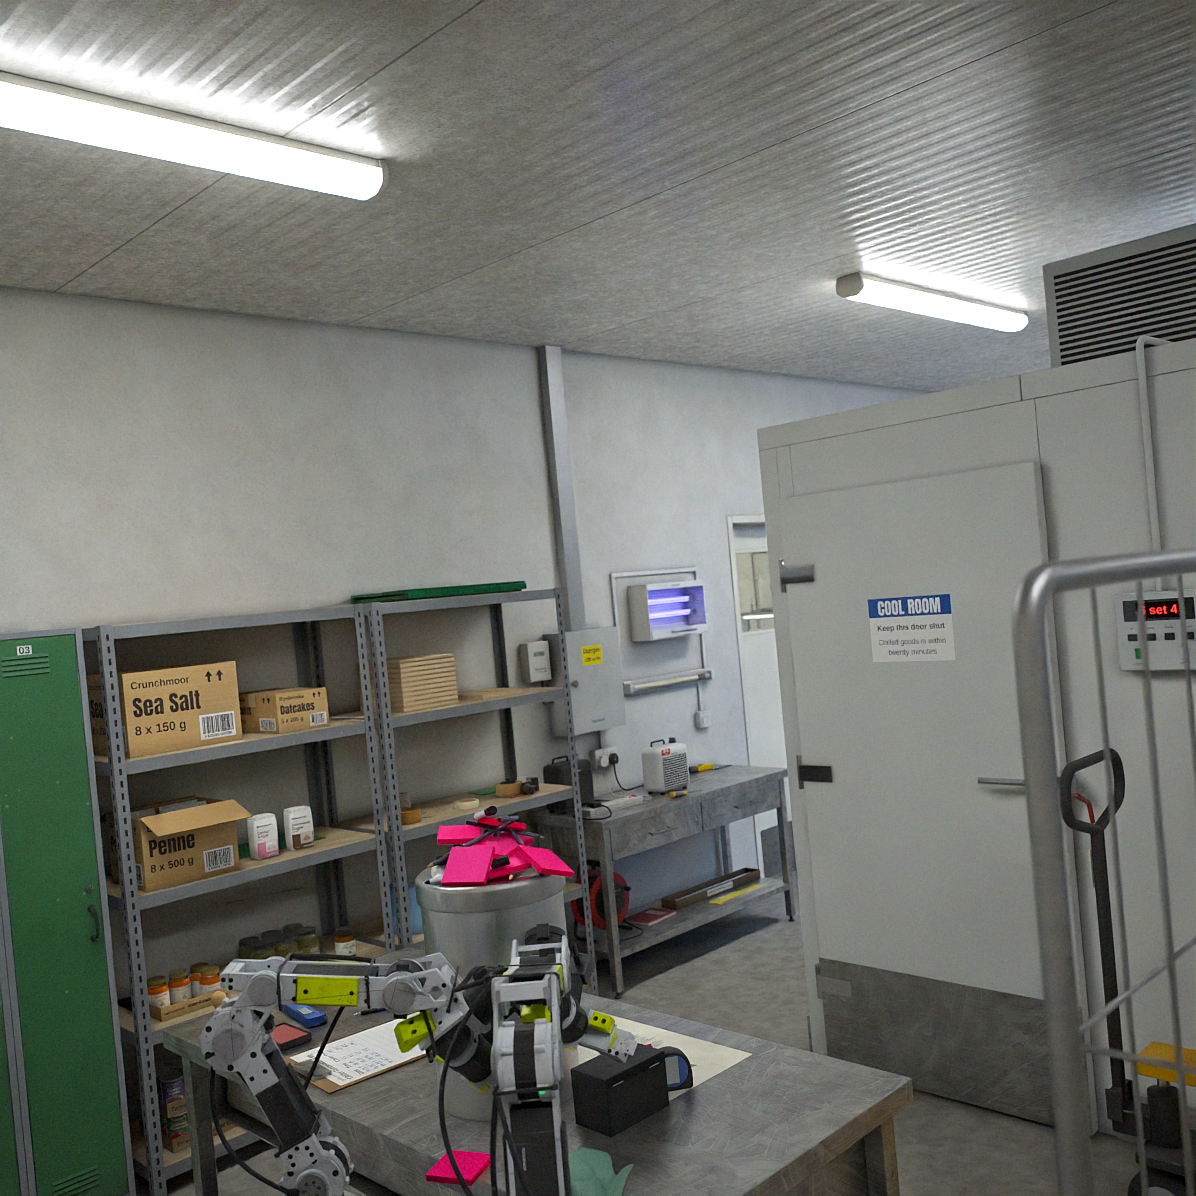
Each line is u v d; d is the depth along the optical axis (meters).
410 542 4.943
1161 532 3.251
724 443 6.473
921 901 3.811
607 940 5.039
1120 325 3.722
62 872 3.454
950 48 2.712
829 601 3.980
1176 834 3.282
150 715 3.736
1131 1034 0.960
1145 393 3.230
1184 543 3.211
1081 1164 0.864
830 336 5.898
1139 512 3.289
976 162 3.509
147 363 4.181
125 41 2.336
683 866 6.037
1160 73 2.968
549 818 5.212
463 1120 1.941
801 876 4.221
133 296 4.094
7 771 3.364
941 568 3.673
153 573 4.153
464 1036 1.619
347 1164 1.627
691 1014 4.769
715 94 2.848
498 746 5.217
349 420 4.765
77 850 3.488
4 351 3.842
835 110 3.015
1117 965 3.427
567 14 2.390
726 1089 1.967
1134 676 3.332
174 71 2.479
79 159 2.887
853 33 2.591
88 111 2.517
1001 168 3.583
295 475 4.575
